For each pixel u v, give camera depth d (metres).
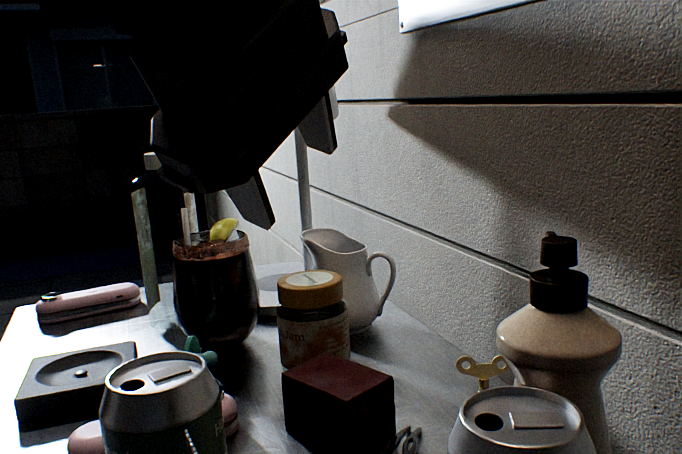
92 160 4.598
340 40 0.318
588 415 0.335
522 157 0.528
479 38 0.564
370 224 0.882
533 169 0.516
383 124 0.792
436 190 0.682
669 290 0.401
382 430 0.460
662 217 0.398
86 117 4.528
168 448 0.323
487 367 0.509
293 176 1.242
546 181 0.503
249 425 0.505
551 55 0.476
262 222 0.353
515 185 0.543
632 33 0.401
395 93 0.746
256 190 0.327
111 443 0.327
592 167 0.451
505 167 0.554
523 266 0.548
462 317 0.666
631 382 0.444
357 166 0.899
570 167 0.473
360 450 0.443
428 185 0.698
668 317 0.405
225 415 0.483
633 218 0.421
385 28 0.747
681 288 0.392
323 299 0.561
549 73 0.481
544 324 0.331
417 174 0.720
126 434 0.320
